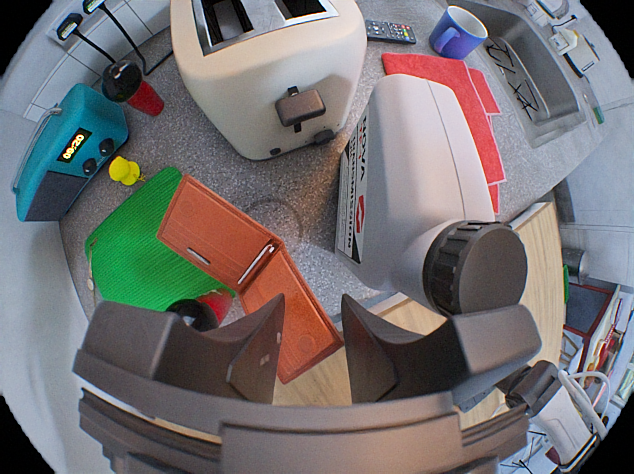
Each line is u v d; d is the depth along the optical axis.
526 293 0.311
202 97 0.153
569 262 1.075
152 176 0.320
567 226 1.202
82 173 0.263
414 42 0.305
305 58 0.143
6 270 0.125
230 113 0.175
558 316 0.319
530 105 0.493
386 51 0.323
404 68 0.316
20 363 0.086
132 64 0.194
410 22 0.321
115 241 0.319
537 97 0.506
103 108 0.226
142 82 0.238
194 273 0.325
